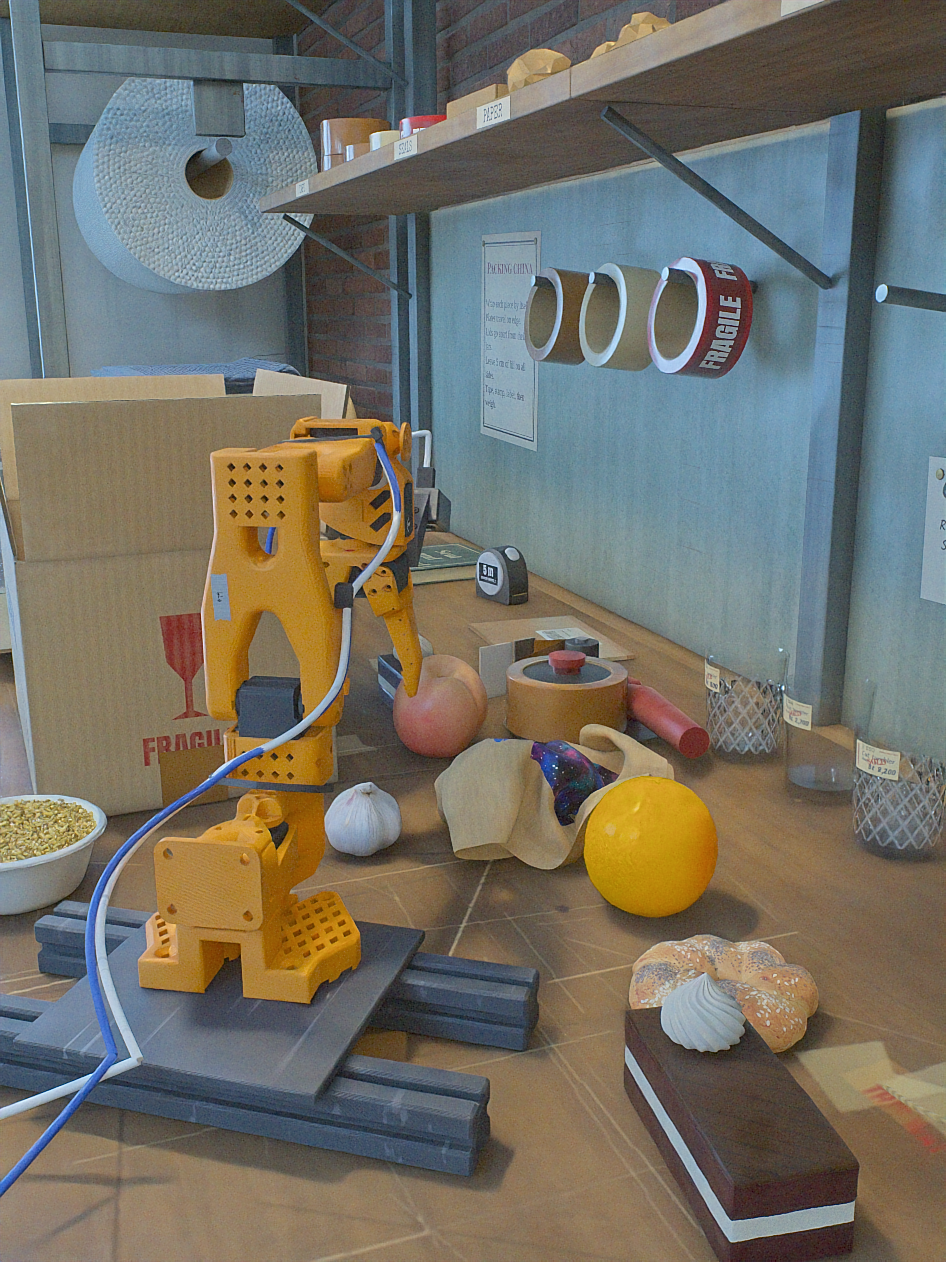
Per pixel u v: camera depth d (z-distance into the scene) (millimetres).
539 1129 549
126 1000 586
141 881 789
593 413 1475
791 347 1093
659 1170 524
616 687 1018
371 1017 578
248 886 561
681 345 1160
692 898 716
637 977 639
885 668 1013
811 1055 602
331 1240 485
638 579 1406
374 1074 541
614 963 687
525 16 1660
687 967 640
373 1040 617
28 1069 575
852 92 863
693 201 1223
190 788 907
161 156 2065
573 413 1527
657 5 1338
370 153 1350
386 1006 624
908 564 975
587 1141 541
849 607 1050
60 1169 527
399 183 1482
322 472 628
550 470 1608
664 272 1106
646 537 1379
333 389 914
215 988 596
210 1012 576
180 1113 553
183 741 897
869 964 686
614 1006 645
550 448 1602
